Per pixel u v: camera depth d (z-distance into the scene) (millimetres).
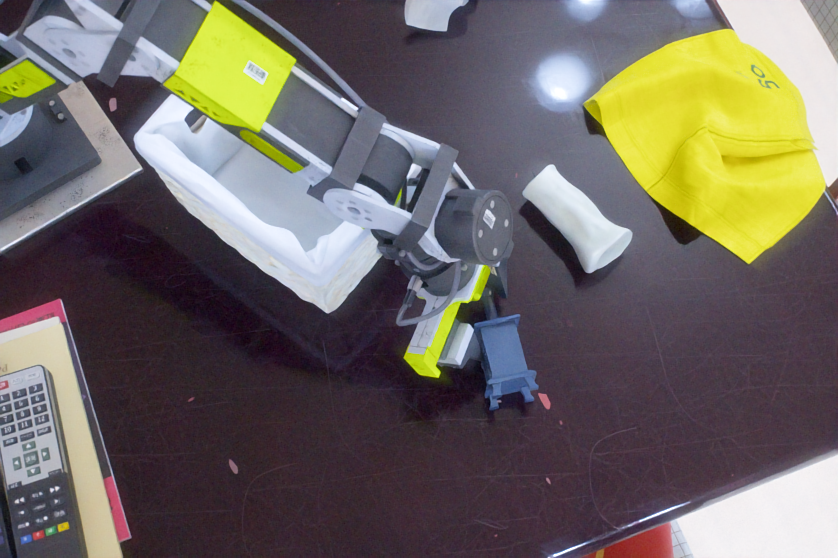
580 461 990
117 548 944
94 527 951
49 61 815
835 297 1056
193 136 1016
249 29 782
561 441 998
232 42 773
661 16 1195
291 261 925
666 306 1053
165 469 990
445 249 854
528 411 1010
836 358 1030
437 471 987
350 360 1032
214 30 766
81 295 1062
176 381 1025
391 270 1071
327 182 813
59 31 760
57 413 979
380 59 1174
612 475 985
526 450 995
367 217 837
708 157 1079
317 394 1018
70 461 976
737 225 1085
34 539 921
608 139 1131
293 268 942
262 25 1194
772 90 1150
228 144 1081
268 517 971
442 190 821
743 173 1107
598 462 990
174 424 1007
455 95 1155
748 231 1083
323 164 802
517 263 1073
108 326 1048
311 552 958
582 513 971
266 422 1008
